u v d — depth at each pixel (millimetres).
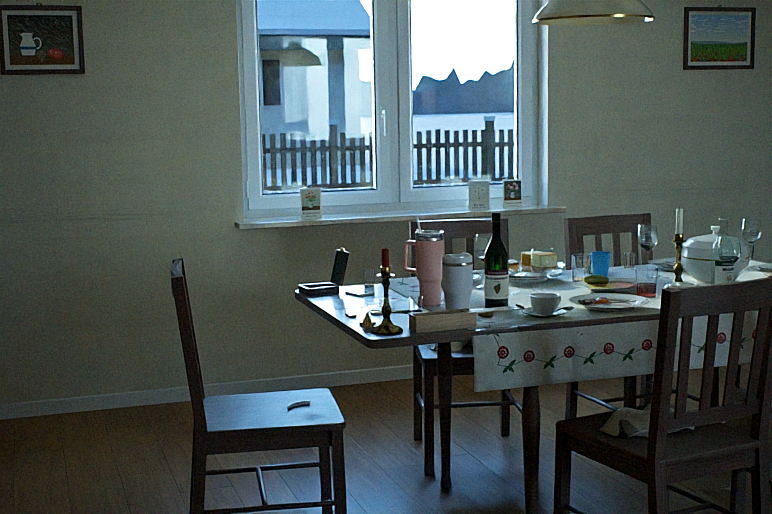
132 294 5238
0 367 5093
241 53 5374
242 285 5398
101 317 5207
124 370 5272
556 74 5777
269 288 5442
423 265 3526
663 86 5982
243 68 5373
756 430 3122
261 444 3342
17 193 5021
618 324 3316
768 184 6270
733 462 3095
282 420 3398
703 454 3024
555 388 5480
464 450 4541
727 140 6150
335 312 3487
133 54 5102
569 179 5877
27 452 4621
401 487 4121
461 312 3254
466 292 3267
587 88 5842
